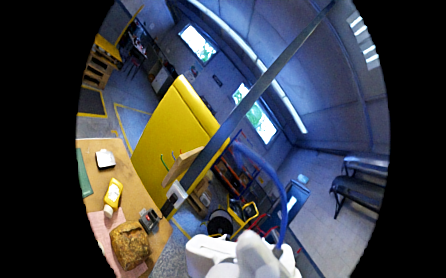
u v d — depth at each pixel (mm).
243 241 87
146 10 2343
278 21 1842
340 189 1209
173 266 752
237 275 78
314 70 1898
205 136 1024
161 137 981
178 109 997
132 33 2382
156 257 279
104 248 99
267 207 3487
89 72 509
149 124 965
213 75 4354
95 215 124
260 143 4533
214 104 4406
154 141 973
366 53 470
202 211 1870
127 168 413
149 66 3640
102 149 280
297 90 2850
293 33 1759
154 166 973
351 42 766
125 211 277
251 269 76
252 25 2552
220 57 4404
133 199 355
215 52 4387
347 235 844
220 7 2828
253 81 4500
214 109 4407
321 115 2468
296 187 3024
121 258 127
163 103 980
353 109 1352
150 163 968
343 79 1301
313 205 1989
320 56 1541
